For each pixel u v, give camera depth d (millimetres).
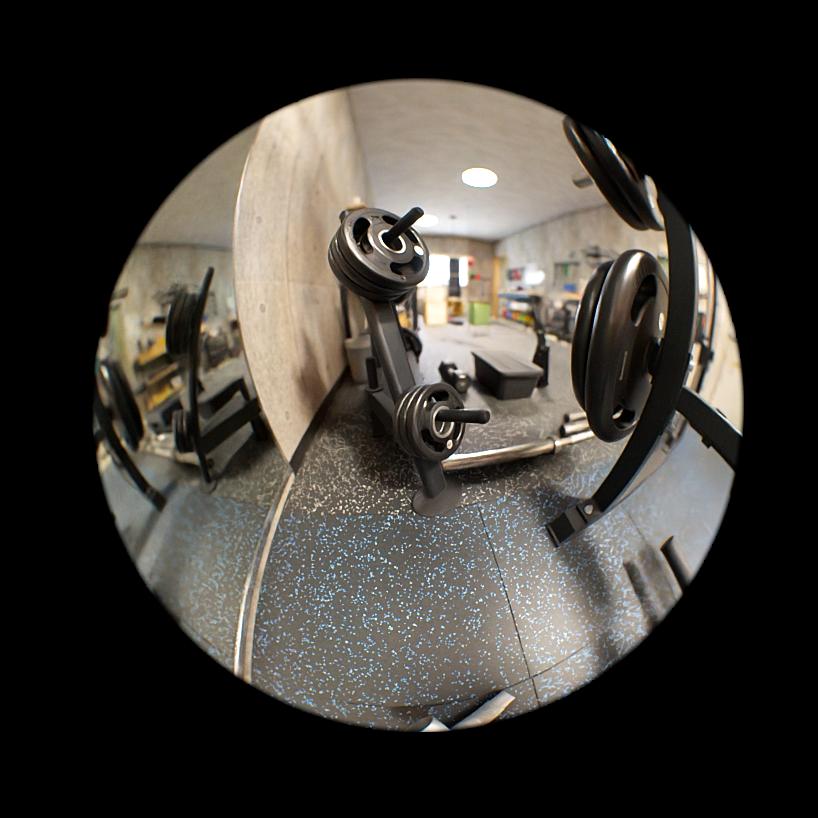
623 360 196
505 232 3640
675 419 638
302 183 343
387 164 1218
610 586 162
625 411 308
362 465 622
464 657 139
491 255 4965
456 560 349
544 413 860
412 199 2354
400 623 219
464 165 1212
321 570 308
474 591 276
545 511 425
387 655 149
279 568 282
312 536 384
